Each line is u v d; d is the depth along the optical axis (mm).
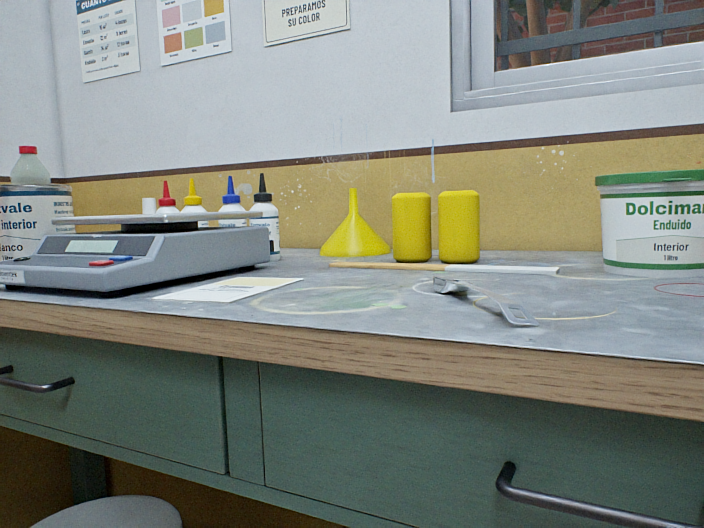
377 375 354
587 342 309
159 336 448
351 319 392
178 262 595
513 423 351
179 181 1229
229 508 1273
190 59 1170
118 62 1276
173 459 511
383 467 401
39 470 1382
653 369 276
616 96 795
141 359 516
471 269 633
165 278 579
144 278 553
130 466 1431
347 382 408
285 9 1043
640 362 279
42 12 1363
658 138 776
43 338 588
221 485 490
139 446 532
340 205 1037
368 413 402
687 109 755
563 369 297
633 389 282
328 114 1027
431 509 386
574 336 323
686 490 307
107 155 1335
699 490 304
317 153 1047
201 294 520
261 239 728
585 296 453
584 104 816
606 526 330
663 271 543
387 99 967
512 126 870
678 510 310
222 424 478
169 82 1210
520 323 349
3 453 1301
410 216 737
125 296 536
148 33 1223
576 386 295
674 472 309
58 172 1411
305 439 433
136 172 1292
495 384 317
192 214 621
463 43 901
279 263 805
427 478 385
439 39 910
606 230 591
